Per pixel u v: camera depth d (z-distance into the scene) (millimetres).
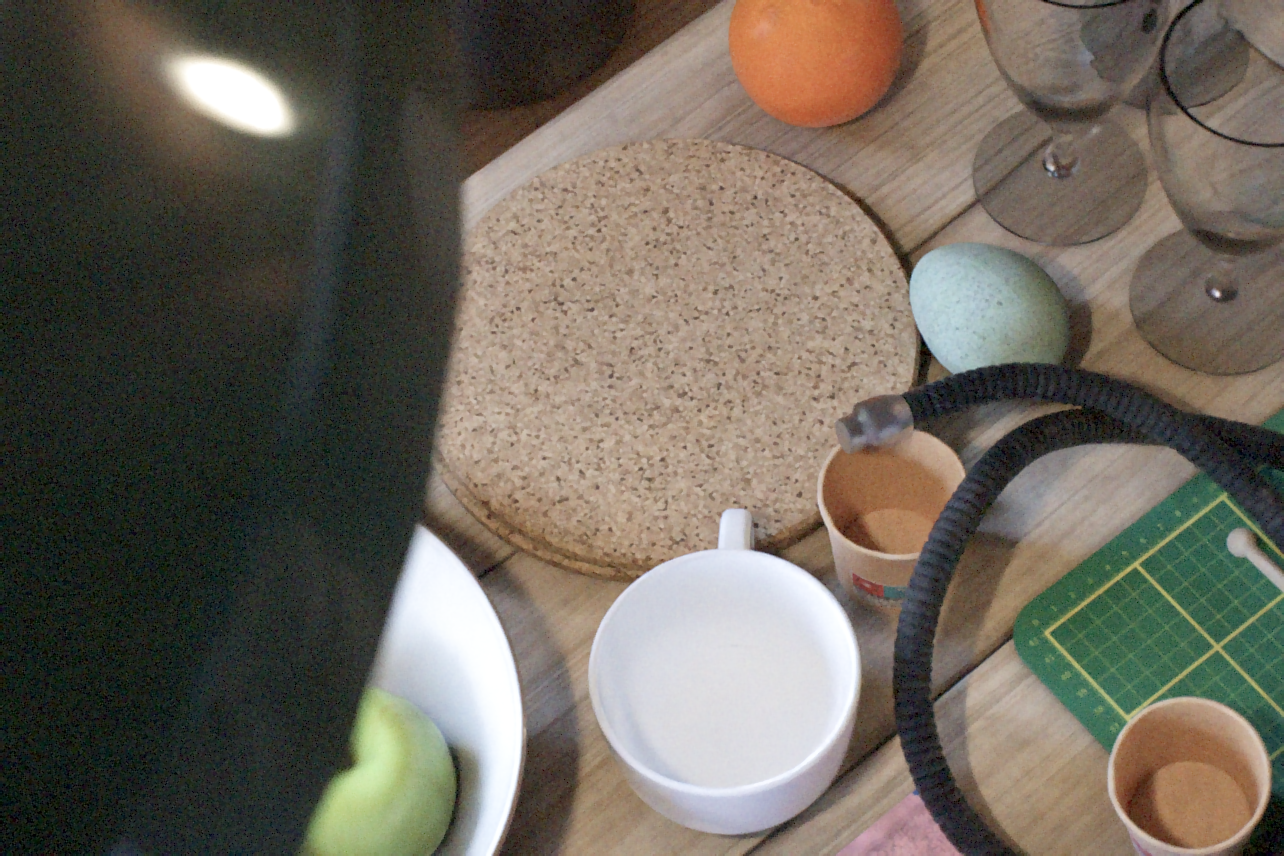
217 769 209
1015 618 1100
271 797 216
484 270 1183
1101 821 1052
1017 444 1062
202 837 209
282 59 229
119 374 207
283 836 218
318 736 221
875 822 1059
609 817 1068
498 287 1178
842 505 1106
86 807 198
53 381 203
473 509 1135
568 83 1626
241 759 212
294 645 217
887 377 1140
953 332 1118
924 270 1139
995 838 1023
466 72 1593
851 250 1174
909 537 1118
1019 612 1097
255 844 215
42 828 196
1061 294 1128
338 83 232
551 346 1160
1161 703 1004
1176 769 1052
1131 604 1095
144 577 204
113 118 214
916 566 1034
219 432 212
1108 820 1052
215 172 219
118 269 210
